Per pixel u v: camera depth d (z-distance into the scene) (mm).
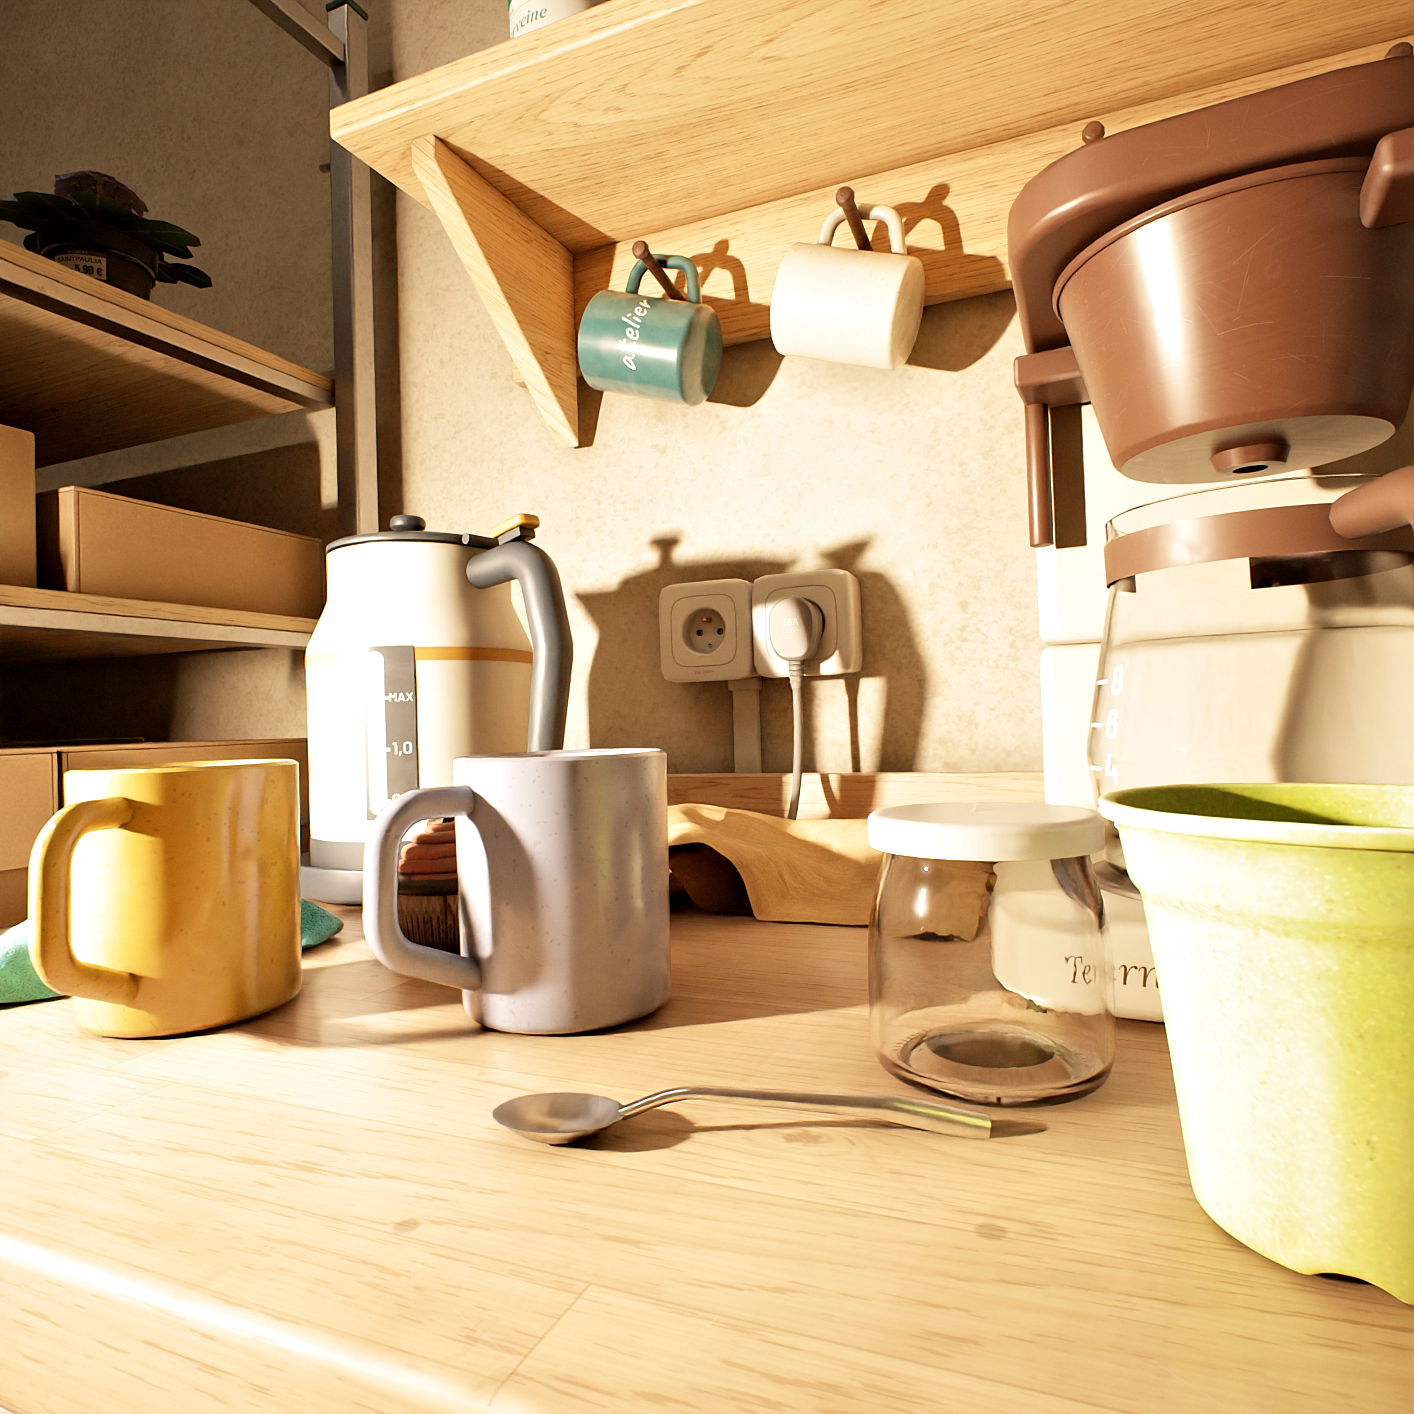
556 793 307
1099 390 360
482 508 897
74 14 1149
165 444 1078
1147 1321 156
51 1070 292
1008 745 702
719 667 754
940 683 723
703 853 510
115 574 713
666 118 651
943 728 722
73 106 1149
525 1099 244
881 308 636
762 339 782
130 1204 206
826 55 593
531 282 770
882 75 614
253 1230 194
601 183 728
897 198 718
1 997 360
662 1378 147
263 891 340
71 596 659
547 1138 225
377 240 950
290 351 999
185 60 1067
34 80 1181
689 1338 156
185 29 1067
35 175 1179
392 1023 329
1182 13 565
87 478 1135
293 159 998
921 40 582
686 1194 204
